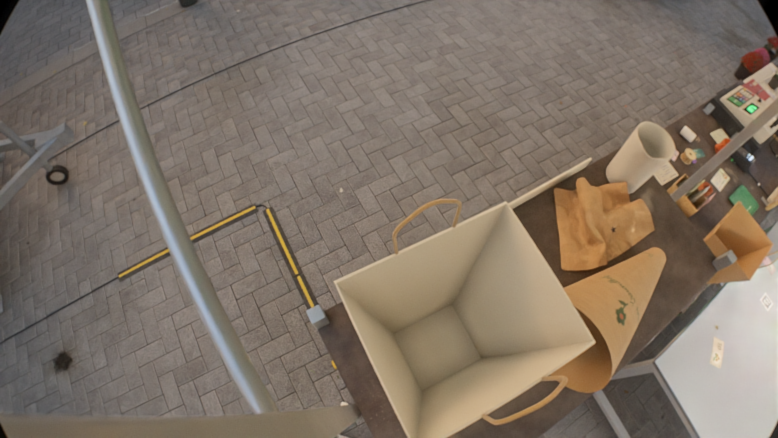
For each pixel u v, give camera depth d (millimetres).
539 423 692
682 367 1290
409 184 2633
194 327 2165
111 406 1915
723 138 1820
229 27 3400
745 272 1191
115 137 2797
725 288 1438
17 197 2533
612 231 877
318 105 2939
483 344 727
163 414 1931
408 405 518
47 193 2558
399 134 2819
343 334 766
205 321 219
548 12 3645
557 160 2762
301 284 2295
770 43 3257
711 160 983
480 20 3494
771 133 1617
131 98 219
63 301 2179
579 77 3194
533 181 2672
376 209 2541
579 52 3362
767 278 1460
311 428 255
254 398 220
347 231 2468
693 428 1189
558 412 701
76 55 3323
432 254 573
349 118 2877
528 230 878
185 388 2003
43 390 1909
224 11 3540
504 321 647
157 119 2873
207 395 1995
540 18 3580
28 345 2027
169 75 3114
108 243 2383
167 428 84
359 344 759
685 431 1906
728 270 1214
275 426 177
